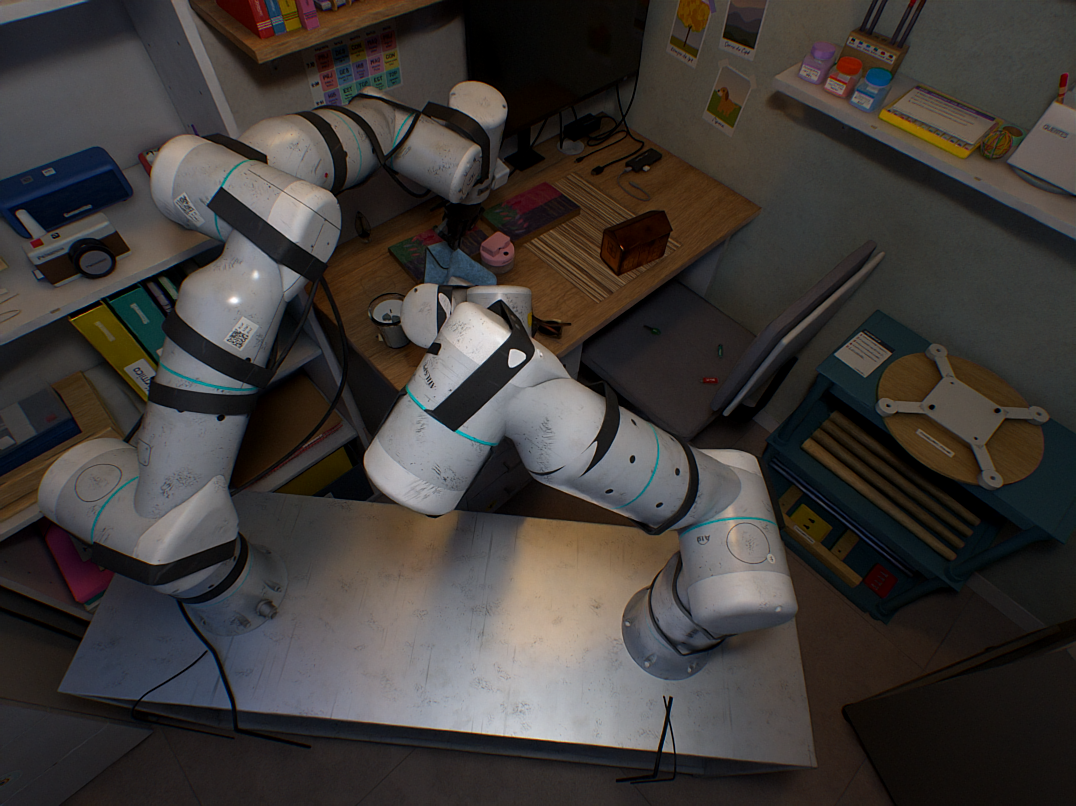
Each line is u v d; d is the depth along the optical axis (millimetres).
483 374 479
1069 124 904
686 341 1658
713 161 1613
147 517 654
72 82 876
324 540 1084
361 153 802
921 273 1363
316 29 878
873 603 1696
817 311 1151
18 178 867
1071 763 925
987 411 1258
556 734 925
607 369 1608
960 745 1139
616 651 996
